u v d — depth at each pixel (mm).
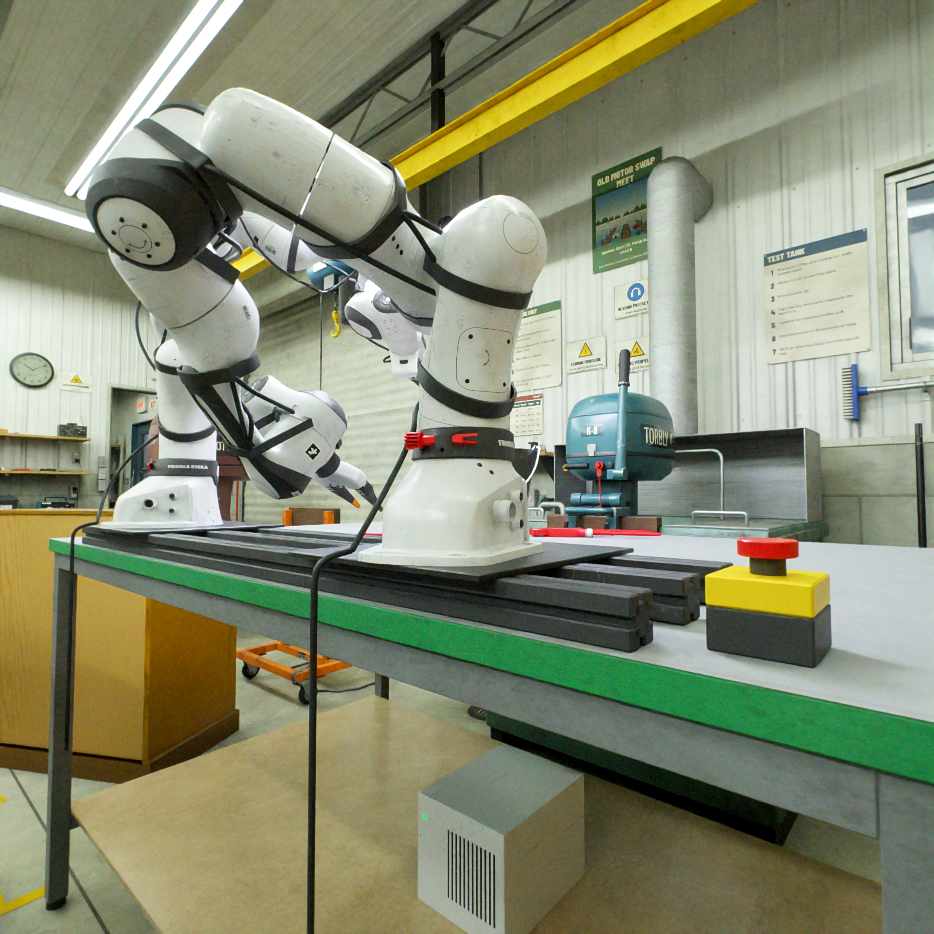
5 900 1385
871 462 2183
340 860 1187
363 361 4312
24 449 4675
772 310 2433
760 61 2506
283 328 5151
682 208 2360
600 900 1068
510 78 2996
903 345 2156
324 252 600
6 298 4618
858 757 289
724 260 2584
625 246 2909
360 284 1262
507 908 944
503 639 444
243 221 1154
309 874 497
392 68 2906
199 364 702
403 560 512
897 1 2178
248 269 3882
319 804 1401
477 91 3090
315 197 544
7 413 4603
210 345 690
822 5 2347
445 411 611
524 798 1057
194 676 2143
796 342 2367
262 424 864
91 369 5058
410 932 991
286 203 546
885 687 318
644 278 2833
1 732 2063
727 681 333
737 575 392
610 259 2965
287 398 870
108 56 2839
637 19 2002
